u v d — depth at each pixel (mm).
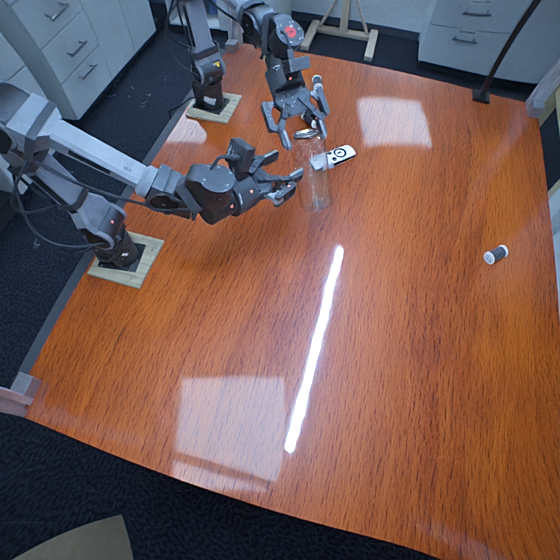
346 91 1220
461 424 727
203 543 1322
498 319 836
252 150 618
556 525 648
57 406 733
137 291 861
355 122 1145
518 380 768
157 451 700
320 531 1348
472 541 629
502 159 1085
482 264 906
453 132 1135
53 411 728
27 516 1361
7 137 527
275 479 680
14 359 1646
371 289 870
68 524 1344
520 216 981
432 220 968
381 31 2982
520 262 911
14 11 1783
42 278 1851
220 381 765
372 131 1127
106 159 587
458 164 1068
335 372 777
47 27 1919
